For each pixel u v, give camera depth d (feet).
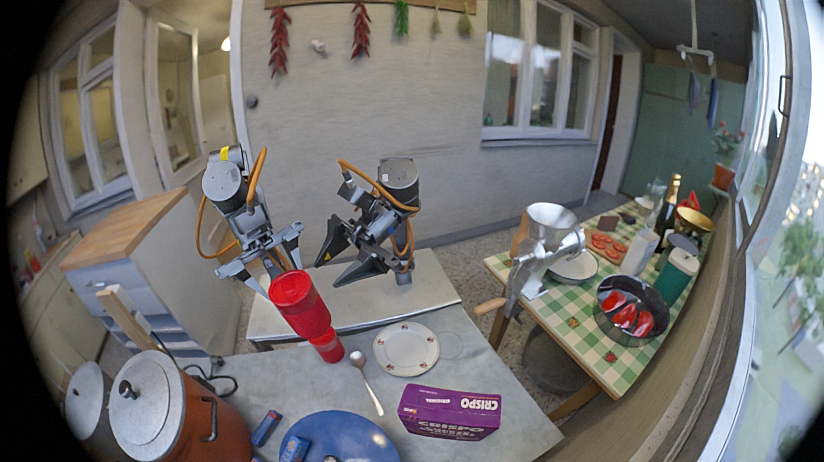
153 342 0.956
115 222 1.552
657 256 2.278
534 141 6.907
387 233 1.287
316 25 3.137
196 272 2.763
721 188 2.744
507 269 2.229
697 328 0.785
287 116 3.704
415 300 2.562
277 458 0.830
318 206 4.754
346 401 1.433
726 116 4.692
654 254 2.319
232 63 2.714
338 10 3.155
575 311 1.716
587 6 5.064
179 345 2.041
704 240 2.504
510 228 7.680
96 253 0.892
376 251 1.194
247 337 1.801
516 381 1.648
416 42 4.065
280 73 3.281
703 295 1.150
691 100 3.680
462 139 5.542
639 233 1.936
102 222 1.458
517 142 6.540
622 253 2.317
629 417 0.658
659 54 7.435
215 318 2.932
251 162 3.689
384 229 1.263
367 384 1.569
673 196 2.048
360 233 1.262
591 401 2.405
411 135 4.976
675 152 7.506
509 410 1.411
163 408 0.368
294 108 3.701
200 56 7.693
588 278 1.864
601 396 2.086
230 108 10.271
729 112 4.500
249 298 4.412
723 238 1.522
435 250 6.591
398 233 2.430
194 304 2.440
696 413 0.275
